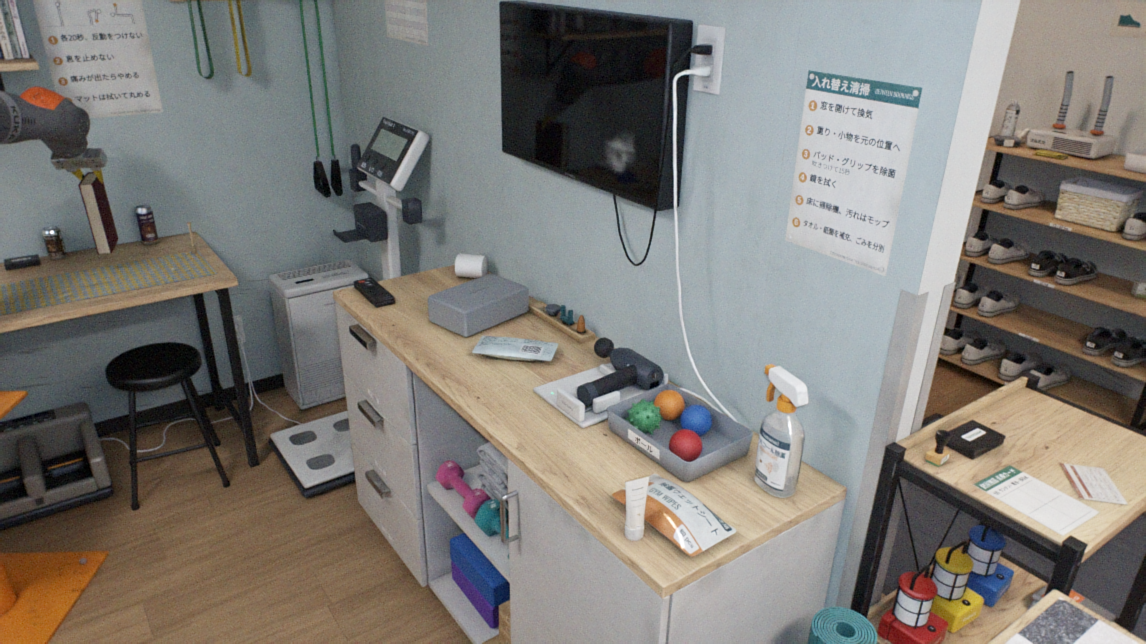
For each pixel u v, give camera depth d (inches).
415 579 92.85
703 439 63.12
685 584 49.88
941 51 45.13
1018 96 132.40
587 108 68.88
